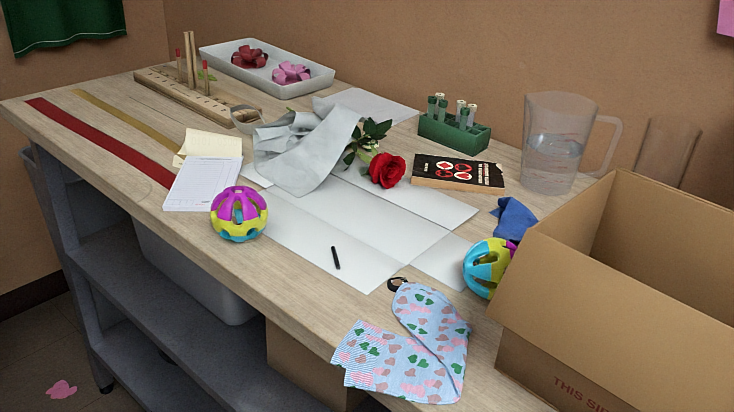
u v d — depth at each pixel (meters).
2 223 1.805
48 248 1.954
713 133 0.964
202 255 0.851
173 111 1.250
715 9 0.898
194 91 1.288
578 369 0.532
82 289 1.503
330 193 0.998
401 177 1.023
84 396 1.699
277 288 0.786
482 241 0.789
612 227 0.733
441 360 0.674
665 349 0.495
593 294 0.535
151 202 0.946
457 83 1.264
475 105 1.156
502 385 0.668
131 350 1.596
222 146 1.063
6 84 1.658
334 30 1.449
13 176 1.774
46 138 1.118
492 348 0.716
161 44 1.970
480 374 0.680
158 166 1.045
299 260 0.841
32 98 1.264
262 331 1.243
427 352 0.693
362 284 0.800
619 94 1.043
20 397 1.683
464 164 1.096
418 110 1.364
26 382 1.729
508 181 1.076
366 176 1.055
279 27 1.580
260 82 1.354
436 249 0.878
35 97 1.269
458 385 0.650
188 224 0.900
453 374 0.659
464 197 1.018
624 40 1.003
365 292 0.787
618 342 0.517
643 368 0.502
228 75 1.451
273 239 0.877
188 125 1.196
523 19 1.111
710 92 0.945
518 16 1.115
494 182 1.040
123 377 1.517
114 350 1.592
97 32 1.734
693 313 0.488
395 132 1.227
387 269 0.830
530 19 1.102
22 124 1.183
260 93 1.364
